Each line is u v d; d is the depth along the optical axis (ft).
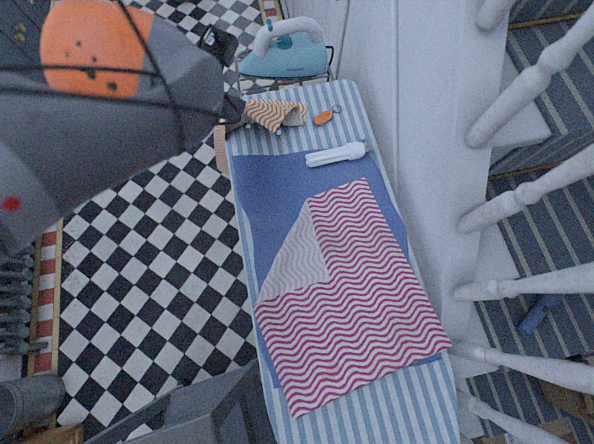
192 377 4.397
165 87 0.884
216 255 4.964
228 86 6.042
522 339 2.615
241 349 4.518
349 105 2.462
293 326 1.920
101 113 0.774
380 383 1.826
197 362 4.460
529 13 1.823
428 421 1.765
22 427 3.698
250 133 2.373
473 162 1.545
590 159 0.930
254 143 2.345
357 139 2.362
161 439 1.862
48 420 4.219
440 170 1.726
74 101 0.737
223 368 4.436
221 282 4.827
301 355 1.860
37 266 4.890
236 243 5.035
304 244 2.083
